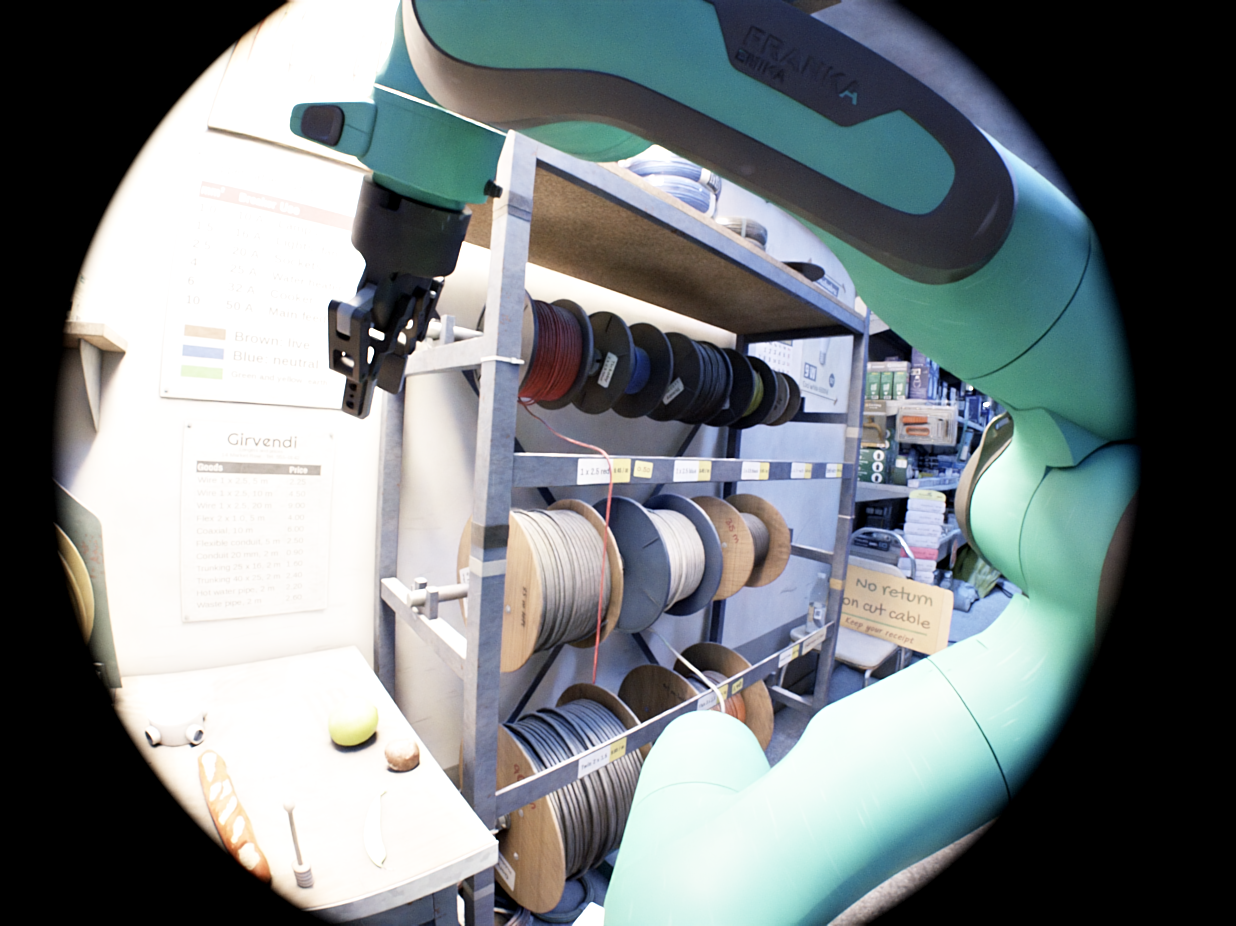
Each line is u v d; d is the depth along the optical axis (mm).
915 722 241
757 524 1325
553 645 825
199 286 703
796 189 160
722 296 1231
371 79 830
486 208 811
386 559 901
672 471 811
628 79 151
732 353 1202
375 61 829
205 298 711
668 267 1049
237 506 771
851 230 163
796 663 2322
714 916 202
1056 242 166
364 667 840
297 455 832
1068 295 172
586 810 839
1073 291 171
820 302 1131
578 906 1065
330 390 860
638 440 1422
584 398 975
